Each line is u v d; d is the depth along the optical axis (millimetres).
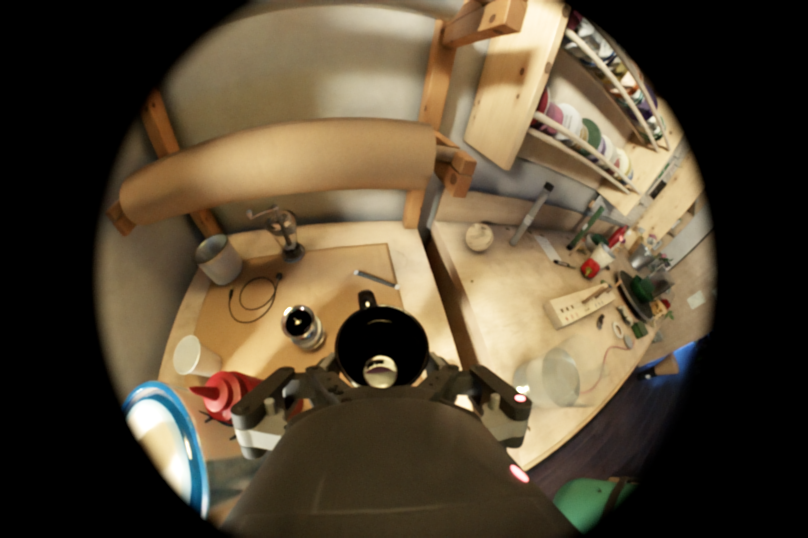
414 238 524
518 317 406
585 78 222
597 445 747
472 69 262
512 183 532
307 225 504
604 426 838
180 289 315
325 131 173
